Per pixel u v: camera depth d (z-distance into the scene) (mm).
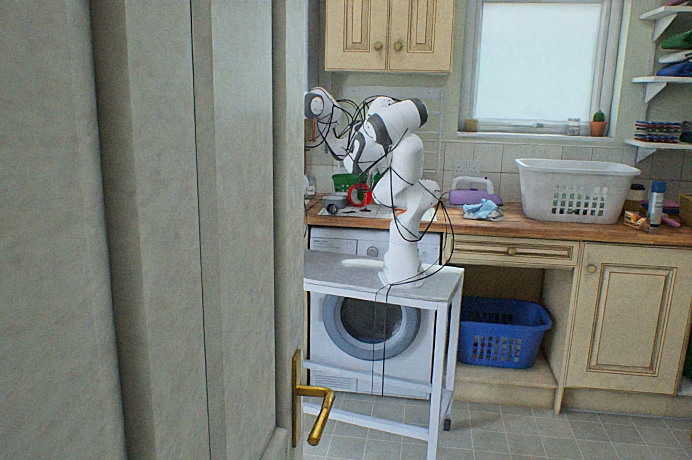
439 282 2107
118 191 331
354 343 2607
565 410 2627
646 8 2644
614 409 2595
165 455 401
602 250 2370
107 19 308
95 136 314
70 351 289
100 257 322
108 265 337
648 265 2356
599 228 2390
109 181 328
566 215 2481
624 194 2424
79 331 296
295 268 785
